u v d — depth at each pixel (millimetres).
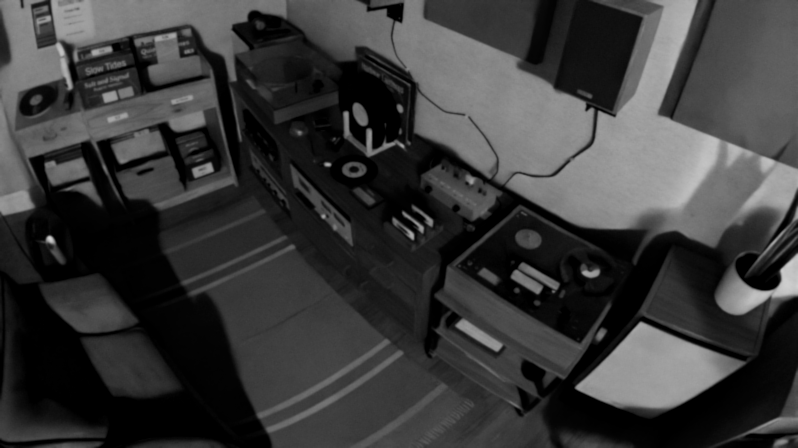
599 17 879
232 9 1909
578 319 833
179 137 1684
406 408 927
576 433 886
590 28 897
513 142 1360
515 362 986
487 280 929
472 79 1409
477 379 1054
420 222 1062
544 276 936
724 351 652
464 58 1411
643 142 1080
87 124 1027
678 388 713
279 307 1215
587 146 1190
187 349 792
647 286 927
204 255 1308
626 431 881
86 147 1217
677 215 1053
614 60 878
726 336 673
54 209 783
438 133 1584
